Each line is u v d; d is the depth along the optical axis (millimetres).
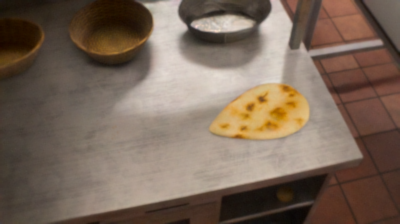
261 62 1111
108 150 943
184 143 958
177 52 1126
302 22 1068
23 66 1050
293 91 1037
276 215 1438
